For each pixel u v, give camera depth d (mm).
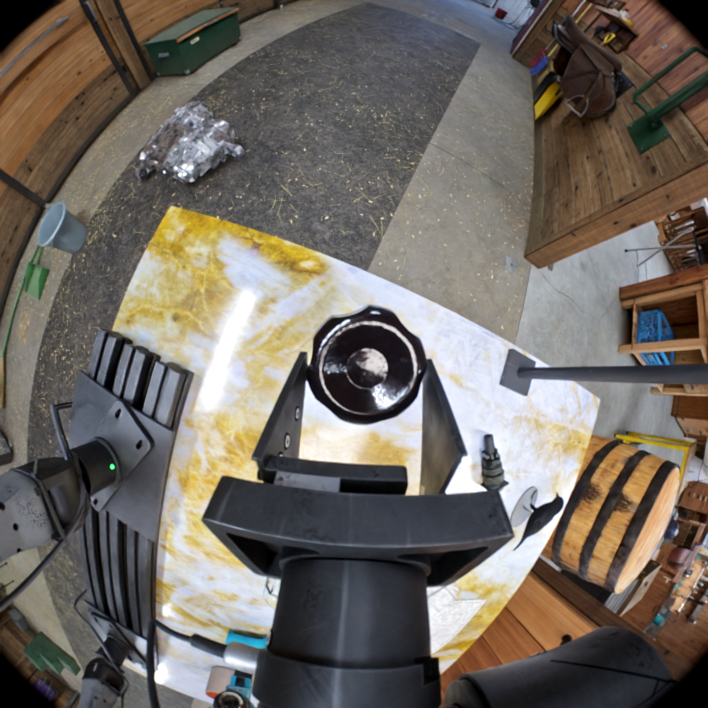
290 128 1161
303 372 143
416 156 1260
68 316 914
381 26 1386
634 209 560
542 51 1272
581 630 209
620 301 1507
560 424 371
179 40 684
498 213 1317
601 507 519
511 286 1291
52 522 87
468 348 348
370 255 1179
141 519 225
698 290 717
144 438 228
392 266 1191
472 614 326
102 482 183
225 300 305
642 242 1730
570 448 375
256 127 1132
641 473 467
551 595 353
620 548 374
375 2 1467
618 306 1495
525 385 347
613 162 626
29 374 824
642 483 437
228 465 293
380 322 128
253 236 313
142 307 285
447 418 103
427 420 132
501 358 356
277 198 1130
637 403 1509
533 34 1147
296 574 62
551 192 1148
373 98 1257
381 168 1220
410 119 1281
